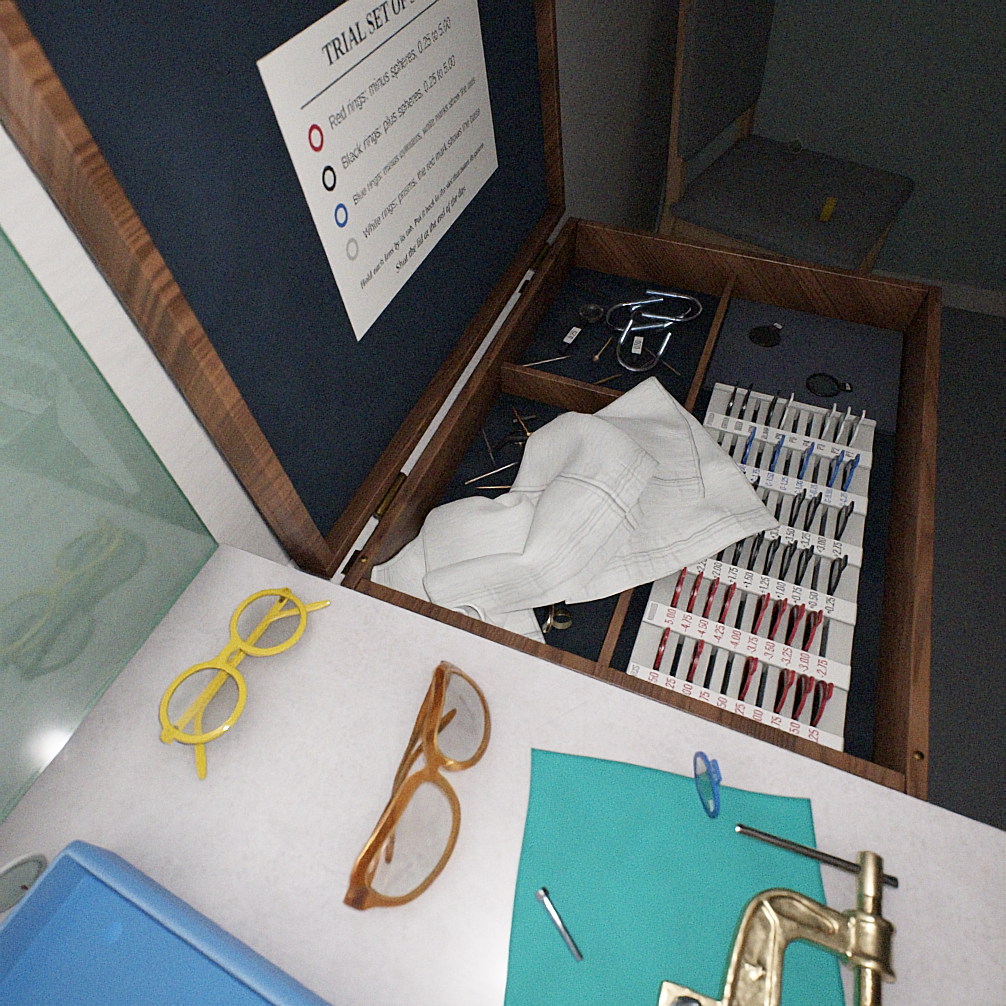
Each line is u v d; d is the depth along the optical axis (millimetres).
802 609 549
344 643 494
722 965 373
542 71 751
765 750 442
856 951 359
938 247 2013
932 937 380
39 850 417
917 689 493
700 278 868
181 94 350
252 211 412
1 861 414
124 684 480
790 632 580
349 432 563
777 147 1787
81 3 297
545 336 838
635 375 792
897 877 384
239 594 521
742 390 745
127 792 436
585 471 590
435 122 578
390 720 459
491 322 738
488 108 661
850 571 607
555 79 753
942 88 1728
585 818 419
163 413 459
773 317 841
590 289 894
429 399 660
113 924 385
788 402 701
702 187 1671
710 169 1730
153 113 338
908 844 408
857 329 823
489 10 622
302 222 454
